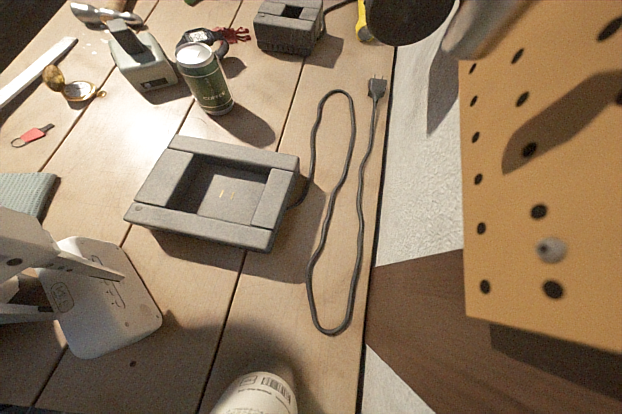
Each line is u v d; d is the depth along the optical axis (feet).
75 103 1.353
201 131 1.296
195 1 1.697
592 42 0.239
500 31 0.217
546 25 0.299
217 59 1.081
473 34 0.223
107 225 1.098
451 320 0.453
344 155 1.251
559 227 0.227
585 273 0.200
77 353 0.707
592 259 0.198
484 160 0.351
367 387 0.873
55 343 0.929
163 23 1.609
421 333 0.547
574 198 0.219
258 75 1.453
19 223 0.586
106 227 1.094
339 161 1.237
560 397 0.263
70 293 0.754
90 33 1.558
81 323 0.725
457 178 0.563
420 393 0.509
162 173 1.010
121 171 1.201
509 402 0.316
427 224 0.666
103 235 1.081
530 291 0.242
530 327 0.236
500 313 0.271
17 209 1.078
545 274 0.231
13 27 4.361
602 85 0.220
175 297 0.989
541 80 0.284
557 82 0.263
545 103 0.271
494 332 0.354
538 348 0.291
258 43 1.479
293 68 1.478
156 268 1.031
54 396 0.872
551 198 0.240
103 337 0.715
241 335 0.942
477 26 0.217
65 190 1.159
